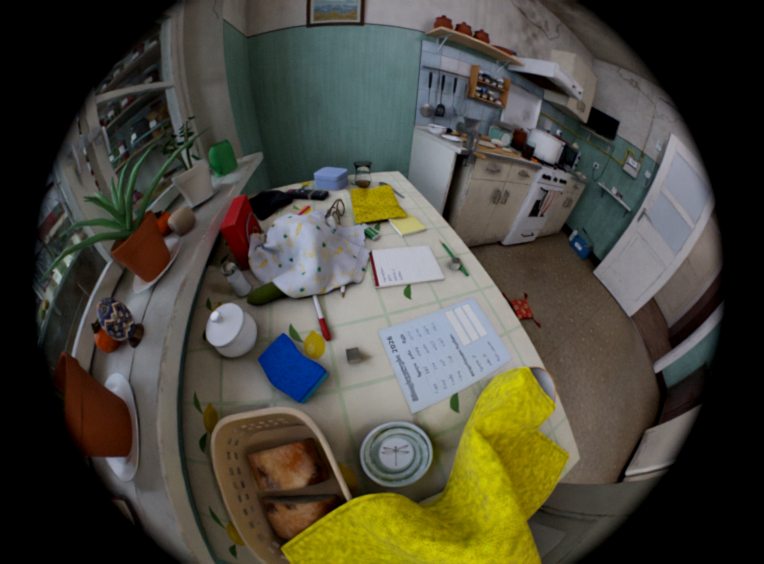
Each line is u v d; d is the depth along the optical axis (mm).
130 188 123
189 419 197
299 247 383
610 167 1031
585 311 1211
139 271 196
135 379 124
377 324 346
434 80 904
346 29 539
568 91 588
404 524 88
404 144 1290
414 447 213
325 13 409
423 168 1255
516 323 347
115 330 113
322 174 631
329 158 1239
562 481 441
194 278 273
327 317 351
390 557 70
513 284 1385
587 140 1174
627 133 581
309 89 821
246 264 406
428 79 896
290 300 370
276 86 735
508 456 158
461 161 1045
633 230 899
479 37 531
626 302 1143
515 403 178
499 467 114
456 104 1066
